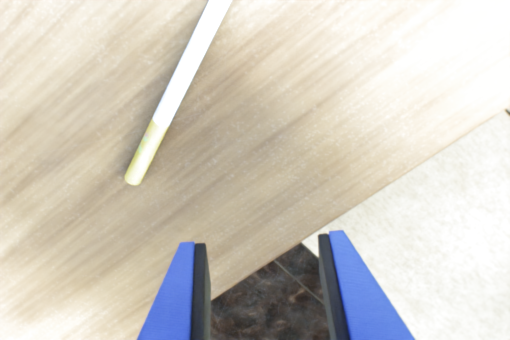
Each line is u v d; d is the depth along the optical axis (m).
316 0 0.330
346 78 0.348
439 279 1.142
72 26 0.347
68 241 0.414
